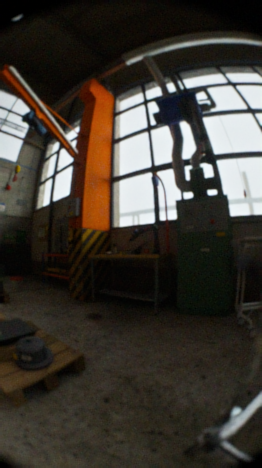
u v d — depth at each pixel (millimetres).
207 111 1480
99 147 2908
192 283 1745
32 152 5043
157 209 2655
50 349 820
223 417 183
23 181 4882
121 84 3364
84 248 2548
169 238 2526
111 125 3295
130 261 2905
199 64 1914
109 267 3101
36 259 4977
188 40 896
